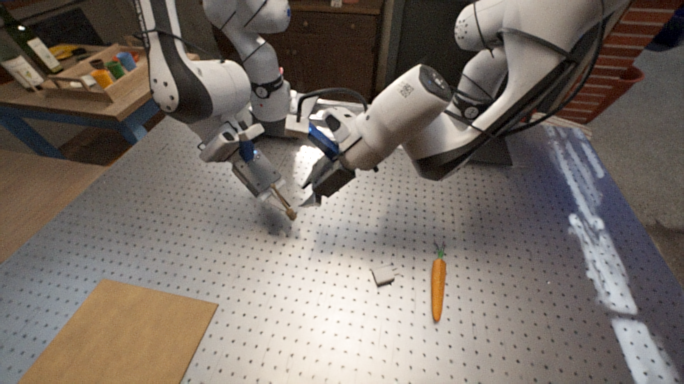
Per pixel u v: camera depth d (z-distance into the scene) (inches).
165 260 25.09
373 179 31.69
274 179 22.84
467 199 29.52
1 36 72.66
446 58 73.75
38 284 23.70
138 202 29.77
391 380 18.81
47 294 23.10
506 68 27.58
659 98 105.24
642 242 25.76
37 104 40.56
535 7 12.96
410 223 27.51
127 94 42.23
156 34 15.39
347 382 18.77
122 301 22.48
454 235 26.51
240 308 22.15
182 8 101.70
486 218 27.81
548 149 34.89
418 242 26.04
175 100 16.20
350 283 23.43
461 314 21.64
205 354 19.99
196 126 21.10
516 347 20.07
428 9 65.92
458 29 25.16
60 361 19.66
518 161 32.29
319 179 19.49
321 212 28.57
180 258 25.21
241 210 28.87
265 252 25.52
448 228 27.06
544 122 63.10
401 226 27.28
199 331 20.89
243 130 18.65
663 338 20.34
